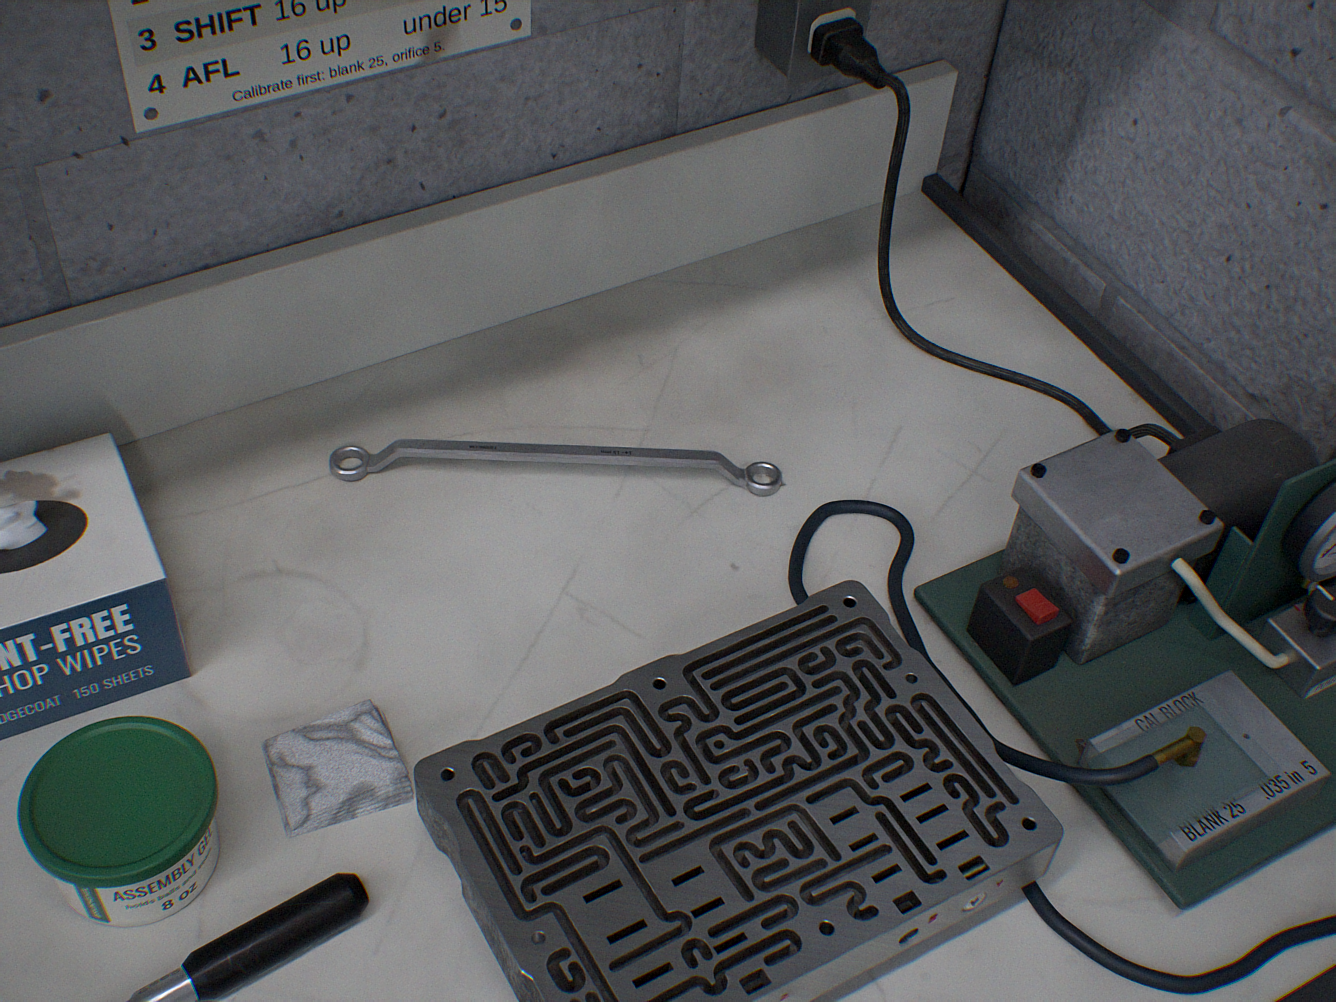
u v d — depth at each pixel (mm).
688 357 1086
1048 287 1135
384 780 834
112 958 774
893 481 1018
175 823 761
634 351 1087
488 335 1089
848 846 758
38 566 824
